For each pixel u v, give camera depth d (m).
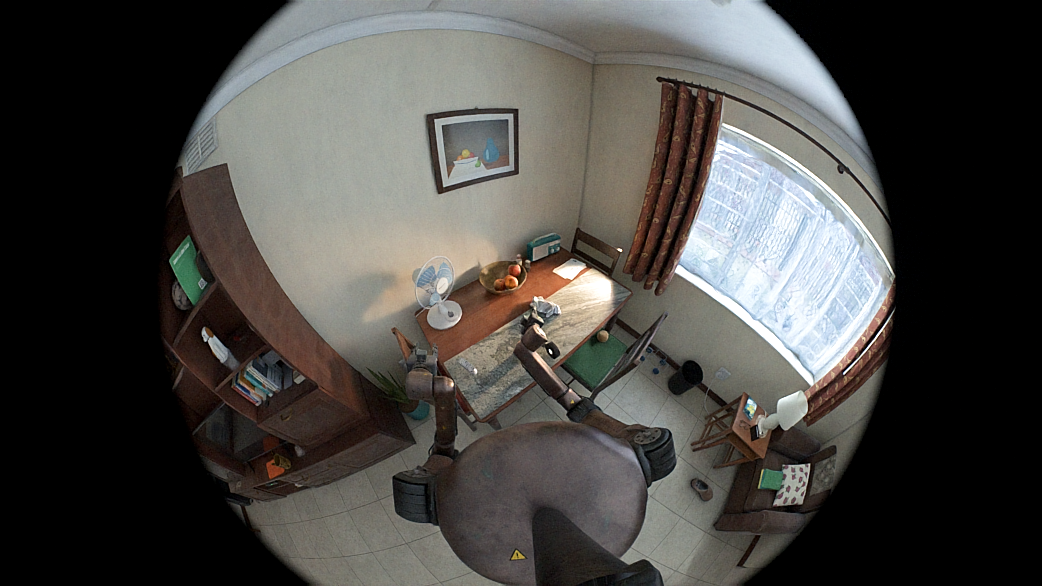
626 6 0.230
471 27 0.444
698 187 0.802
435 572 0.361
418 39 0.383
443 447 0.521
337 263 0.734
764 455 0.434
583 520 0.174
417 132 0.688
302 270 0.605
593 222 1.741
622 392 1.501
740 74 0.280
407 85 0.518
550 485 0.228
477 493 0.215
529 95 0.880
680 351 1.505
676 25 0.226
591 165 1.469
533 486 0.228
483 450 0.280
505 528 0.169
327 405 0.588
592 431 0.309
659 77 0.628
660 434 0.302
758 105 0.329
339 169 0.547
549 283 1.363
